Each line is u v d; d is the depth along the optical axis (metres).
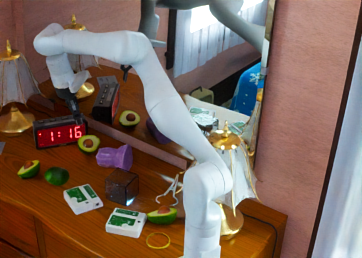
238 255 1.627
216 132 1.573
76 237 1.599
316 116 1.623
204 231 1.424
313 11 1.479
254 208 1.816
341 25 1.458
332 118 1.599
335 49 1.498
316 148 1.672
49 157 1.910
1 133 1.979
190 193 1.373
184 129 1.398
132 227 1.630
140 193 1.810
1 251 1.914
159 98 1.400
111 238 1.617
